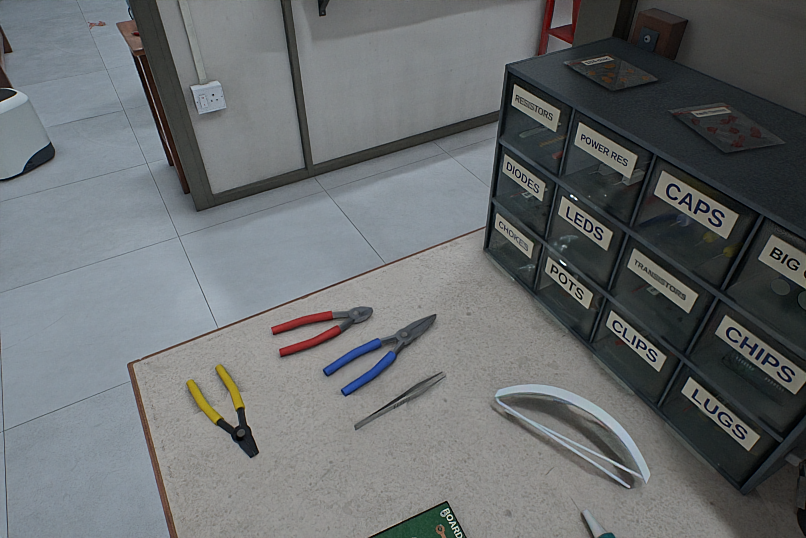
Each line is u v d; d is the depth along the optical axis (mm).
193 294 1835
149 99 2215
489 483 533
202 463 552
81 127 2698
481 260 773
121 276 1903
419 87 2385
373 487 532
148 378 629
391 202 2209
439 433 574
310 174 2338
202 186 2121
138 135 2634
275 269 1922
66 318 1760
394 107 2381
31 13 3971
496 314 697
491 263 768
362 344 663
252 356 651
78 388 1560
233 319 1750
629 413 589
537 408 595
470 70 2468
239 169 2186
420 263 770
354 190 2275
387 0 2076
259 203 2213
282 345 663
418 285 737
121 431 1458
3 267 1944
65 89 3021
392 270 760
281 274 1903
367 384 620
